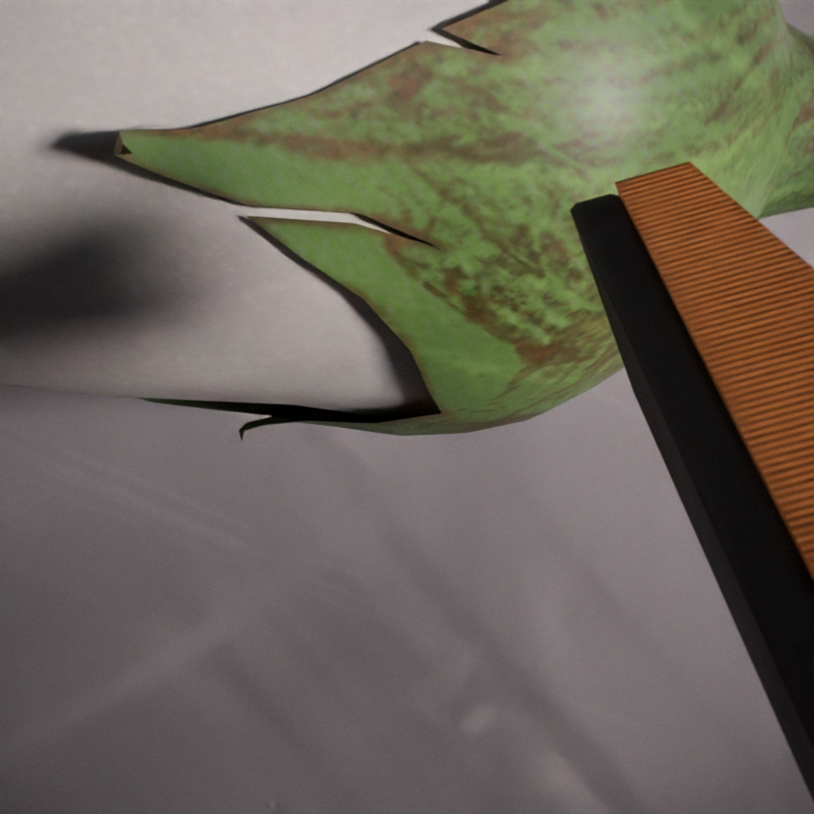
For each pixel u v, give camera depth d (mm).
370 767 150
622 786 151
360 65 90
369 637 148
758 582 53
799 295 63
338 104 90
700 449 59
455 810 151
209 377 104
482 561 148
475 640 149
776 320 62
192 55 88
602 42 92
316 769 150
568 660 149
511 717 150
